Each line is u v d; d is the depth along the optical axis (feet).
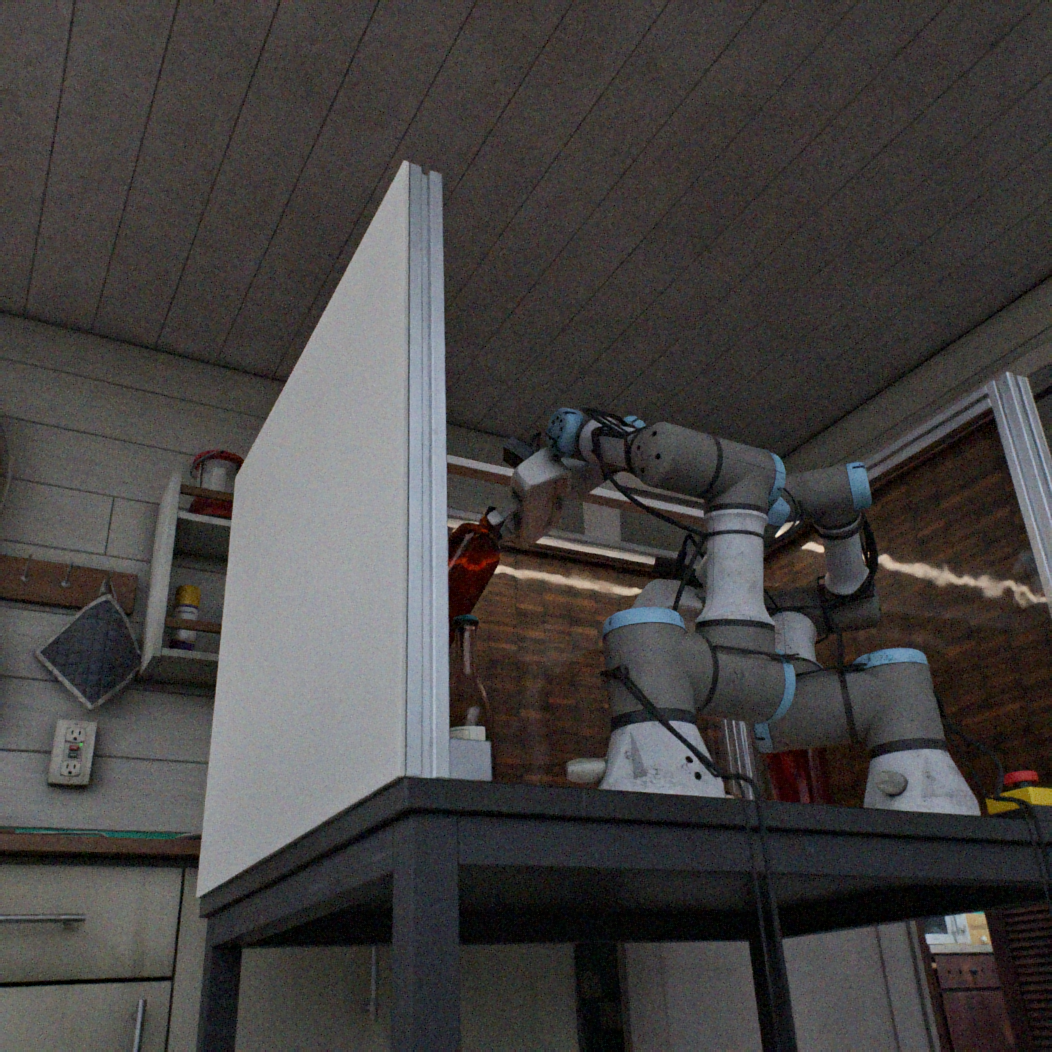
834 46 5.857
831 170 6.707
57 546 7.081
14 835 4.799
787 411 9.331
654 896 4.867
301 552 4.080
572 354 8.367
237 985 4.505
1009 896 4.574
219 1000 4.448
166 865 5.221
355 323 3.919
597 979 7.487
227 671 4.971
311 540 3.972
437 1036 2.543
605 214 6.954
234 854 4.208
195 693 7.140
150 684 7.015
